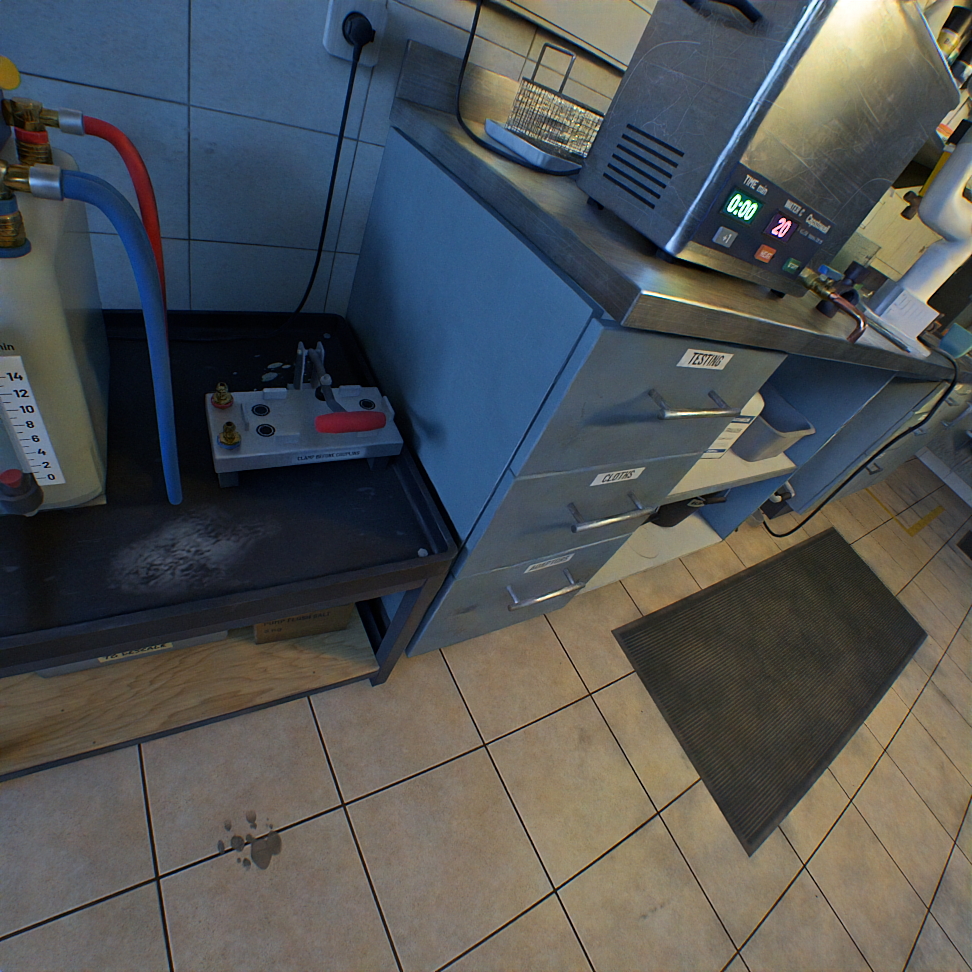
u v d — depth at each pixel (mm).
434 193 621
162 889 609
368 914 679
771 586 1633
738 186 411
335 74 630
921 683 1577
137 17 489
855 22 325
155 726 671
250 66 579
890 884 994
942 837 1138
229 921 613
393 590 638
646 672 1197
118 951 546
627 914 796
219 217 711
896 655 1633
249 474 638
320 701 888
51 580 450
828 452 1711
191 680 737
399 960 651
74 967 519
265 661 806
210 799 710
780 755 1152
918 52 372
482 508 612
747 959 796
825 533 2051
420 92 685
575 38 696
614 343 442
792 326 530
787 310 588
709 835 951
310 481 669
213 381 729
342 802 782
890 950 883
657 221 458
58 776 648
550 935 737
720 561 1626
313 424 647
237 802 722
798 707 1289
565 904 779
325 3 560
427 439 714
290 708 858
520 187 483
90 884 581
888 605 1846
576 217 473
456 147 558
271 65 588
